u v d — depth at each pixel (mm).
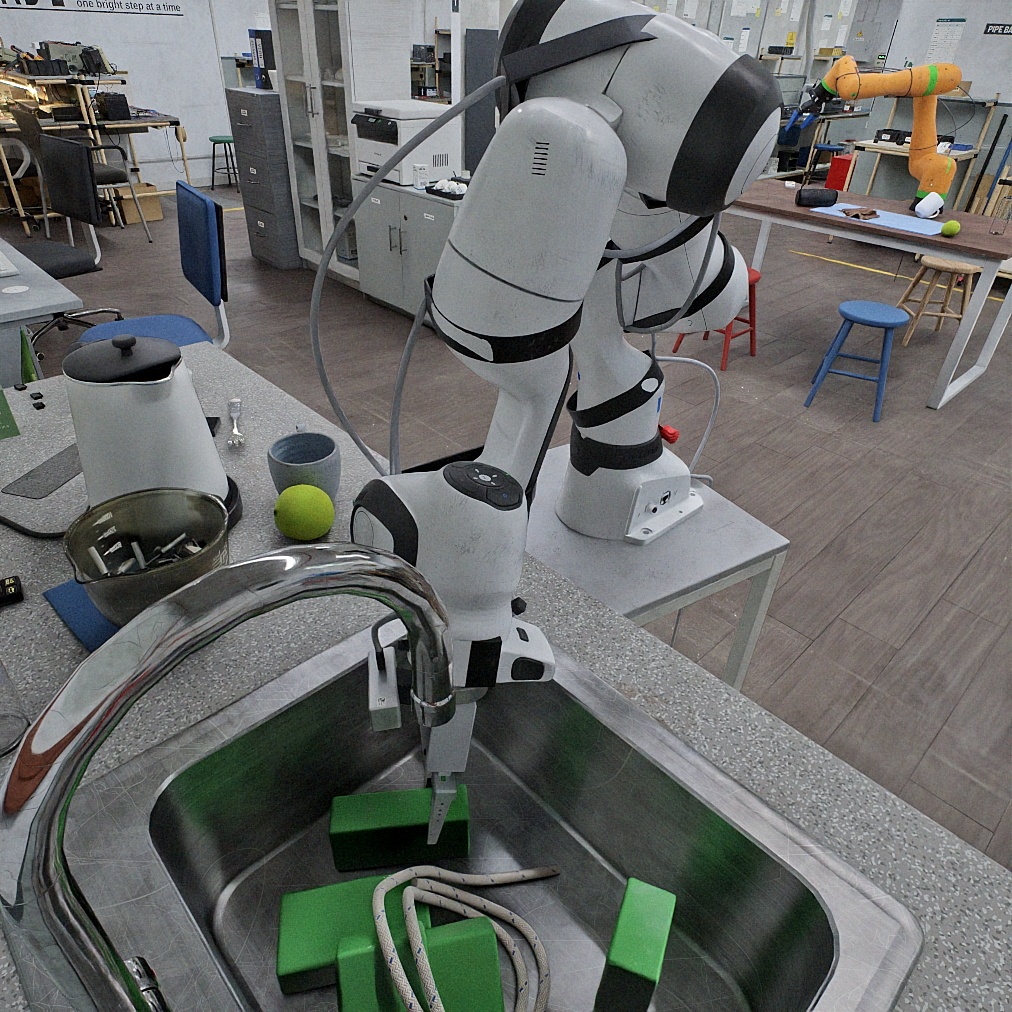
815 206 3580
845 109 8279
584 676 692
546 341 510
